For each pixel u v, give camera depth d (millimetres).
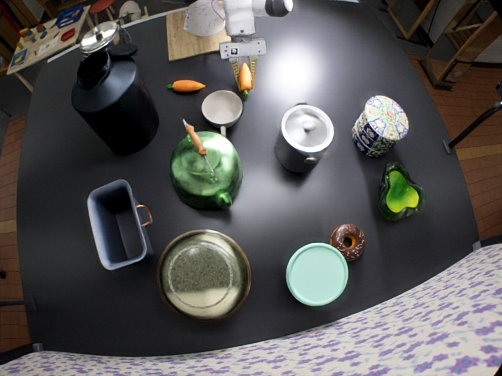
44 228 784
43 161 855
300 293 669
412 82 967
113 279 748
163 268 666
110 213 765
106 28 802
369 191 830
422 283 741
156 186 829
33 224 786
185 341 703
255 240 787
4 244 1625
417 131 897
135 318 717
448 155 874
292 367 438
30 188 824
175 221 800
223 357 608
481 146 1923
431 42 2212
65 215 799
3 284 1529
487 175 1836
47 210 802
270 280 756
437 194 829
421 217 806
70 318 701
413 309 520
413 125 904
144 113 756
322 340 566
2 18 1918
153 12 2299
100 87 594
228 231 794
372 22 1075
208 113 863
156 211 808
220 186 706
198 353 684
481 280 429
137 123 749
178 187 722
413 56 2190
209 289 647
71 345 671
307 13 1064
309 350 518
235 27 735
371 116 740
